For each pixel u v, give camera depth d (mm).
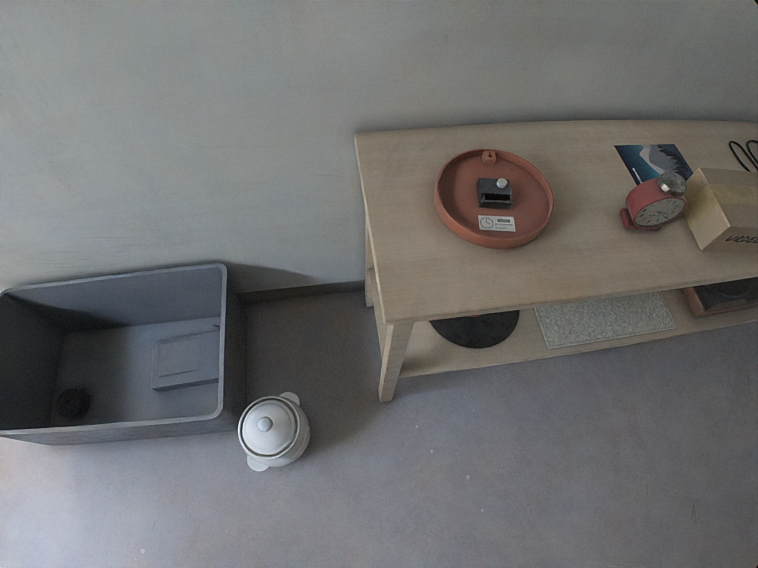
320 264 1384
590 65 812
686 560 1154
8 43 576
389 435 1347
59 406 1288
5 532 1125
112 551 1142
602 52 785
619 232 779
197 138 852
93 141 806
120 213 1016
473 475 1293
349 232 1241
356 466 1299
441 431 1357
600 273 733
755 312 1262
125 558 1136
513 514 1238
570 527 1218
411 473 1293
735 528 1191
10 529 1134
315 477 1279
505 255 746
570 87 861
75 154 825
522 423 1375
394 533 1208
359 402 1396
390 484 1276
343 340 1501
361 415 1376
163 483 1250
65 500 1202
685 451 1328
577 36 748
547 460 1317
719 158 901
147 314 1441
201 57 693
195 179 957
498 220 762
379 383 1311
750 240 731
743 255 765
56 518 1172
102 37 621
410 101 849
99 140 807
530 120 937
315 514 1228
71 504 1198
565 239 767
